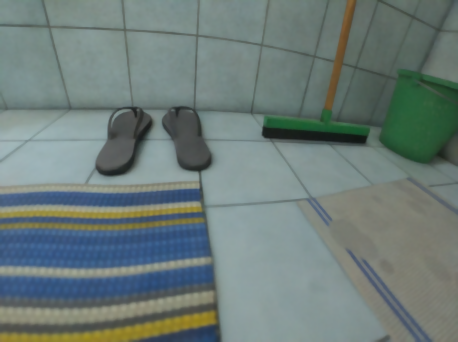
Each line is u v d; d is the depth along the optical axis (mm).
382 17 543
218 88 573
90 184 270
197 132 434
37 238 187
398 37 590
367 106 725
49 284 155
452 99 417
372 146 580
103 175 299
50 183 257
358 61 612
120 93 515
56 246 185
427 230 288
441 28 597
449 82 403
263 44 530
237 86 582
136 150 372
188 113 522
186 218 250
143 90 527
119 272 179
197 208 267
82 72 461
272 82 597
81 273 170
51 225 204
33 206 219
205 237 231
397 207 331
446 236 281
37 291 148
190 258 206
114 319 146
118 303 156
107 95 508
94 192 259
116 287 167
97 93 499
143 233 221
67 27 401
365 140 575
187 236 228
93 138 387
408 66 662
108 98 513
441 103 435
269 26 506
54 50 418
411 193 379
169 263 197
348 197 338
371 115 754
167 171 333
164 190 286
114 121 430
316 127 507
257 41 522
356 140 565
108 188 270
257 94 609
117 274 177
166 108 570
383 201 341
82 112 490
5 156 296
